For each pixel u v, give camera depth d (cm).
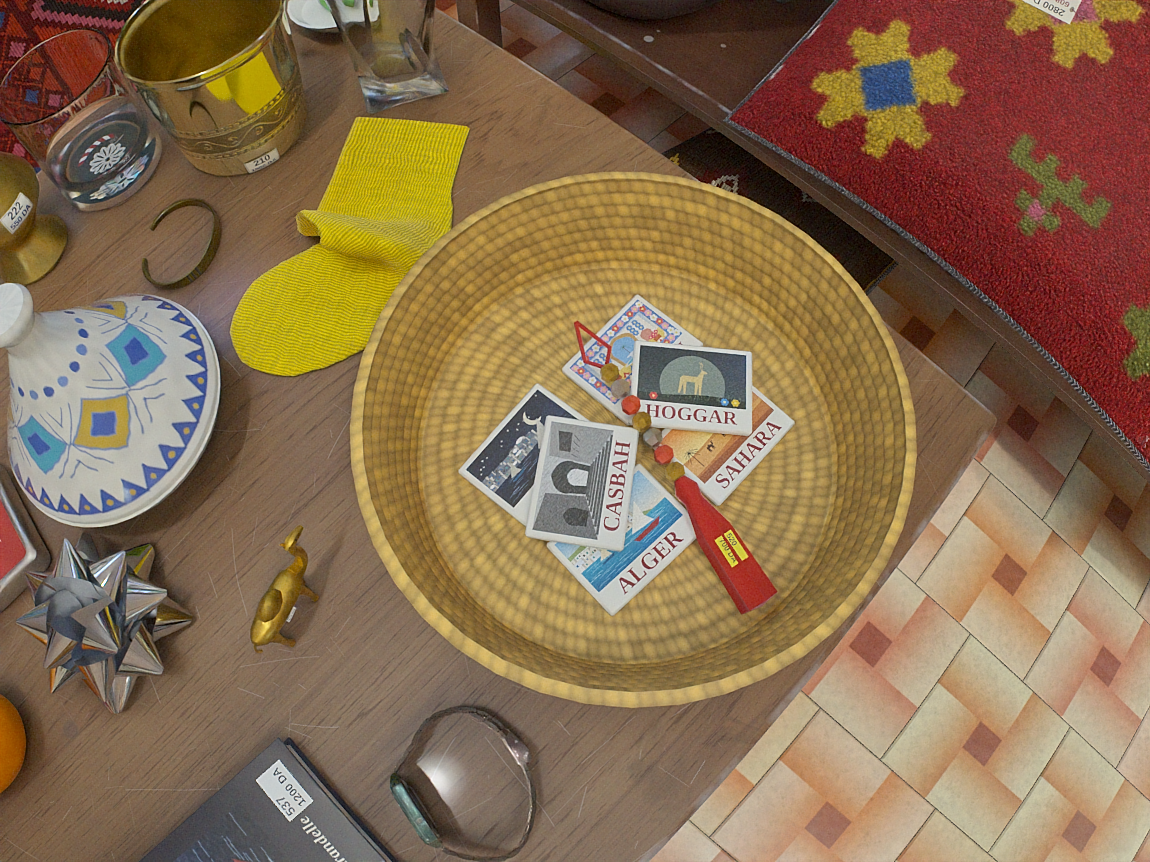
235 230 43.5
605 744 33.3
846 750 83.4
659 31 84.6
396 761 32.8
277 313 41.0
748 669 28.7
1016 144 59.1
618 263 41.7
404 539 32.5
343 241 38.2
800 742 83.9
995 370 102.1
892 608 89.7
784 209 99.7
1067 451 97.5
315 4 49.6
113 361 31.5
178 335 35.2
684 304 41.0
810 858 78.7
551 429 36.9
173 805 31.5
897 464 32.4
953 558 92.0
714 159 103.5
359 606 35.5
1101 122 55.5
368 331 40.6
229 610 35.2
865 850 78.8
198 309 41.4
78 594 33.6
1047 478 96.0
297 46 49.6
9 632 34.2
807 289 37.4
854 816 80.4
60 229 43.0
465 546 36.0
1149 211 54.3
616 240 40.4
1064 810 79.3
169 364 33.9
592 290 41.2
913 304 105.8
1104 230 56.2
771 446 37.3
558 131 46.2
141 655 31.9
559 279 41.5
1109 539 92.7
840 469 36.9
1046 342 64.4
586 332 37.8
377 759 32.8
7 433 33.4
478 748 33.1
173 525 36.7
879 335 34.3
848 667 87.1
